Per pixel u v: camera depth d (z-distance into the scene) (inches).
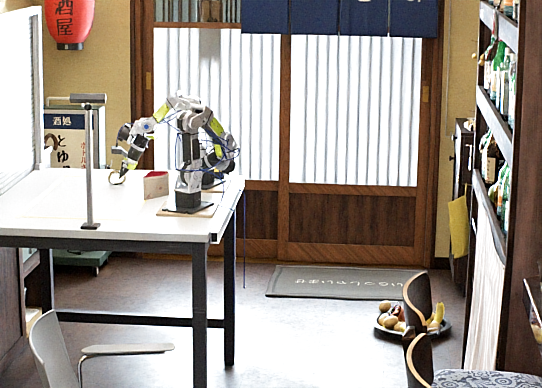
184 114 168.58
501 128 150.57
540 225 137.88
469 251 197.52
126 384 196.09
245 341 217.66
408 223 264.79
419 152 260.40
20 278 201.94
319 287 250.05
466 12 250.74
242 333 221.95
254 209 269.40
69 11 247.50
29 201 177.34
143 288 248.70
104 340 216.97
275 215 269.22
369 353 211.92
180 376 200.11
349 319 230.43
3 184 182.19
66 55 262.14
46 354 130.53
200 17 260.61
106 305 237.14
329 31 251.95
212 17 261.18
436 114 256.37
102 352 138.22
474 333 174.02
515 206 137.68
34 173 197.40
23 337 204.46
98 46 260.91
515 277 139.67
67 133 251.14
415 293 130.35
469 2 250.17
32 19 195.02
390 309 236.61
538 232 138.10
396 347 215.01
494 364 143.69
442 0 250.39
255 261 269.43
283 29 252.87
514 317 140.83
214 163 174.36
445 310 236.06
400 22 249.88
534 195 137.13
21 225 163.08
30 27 194.04
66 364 135.16
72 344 214.50
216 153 172.50
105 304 237.76
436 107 256.87
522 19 132.55
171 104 184.51
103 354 139.05
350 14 250.70
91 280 253.71
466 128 241.60
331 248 267.64
